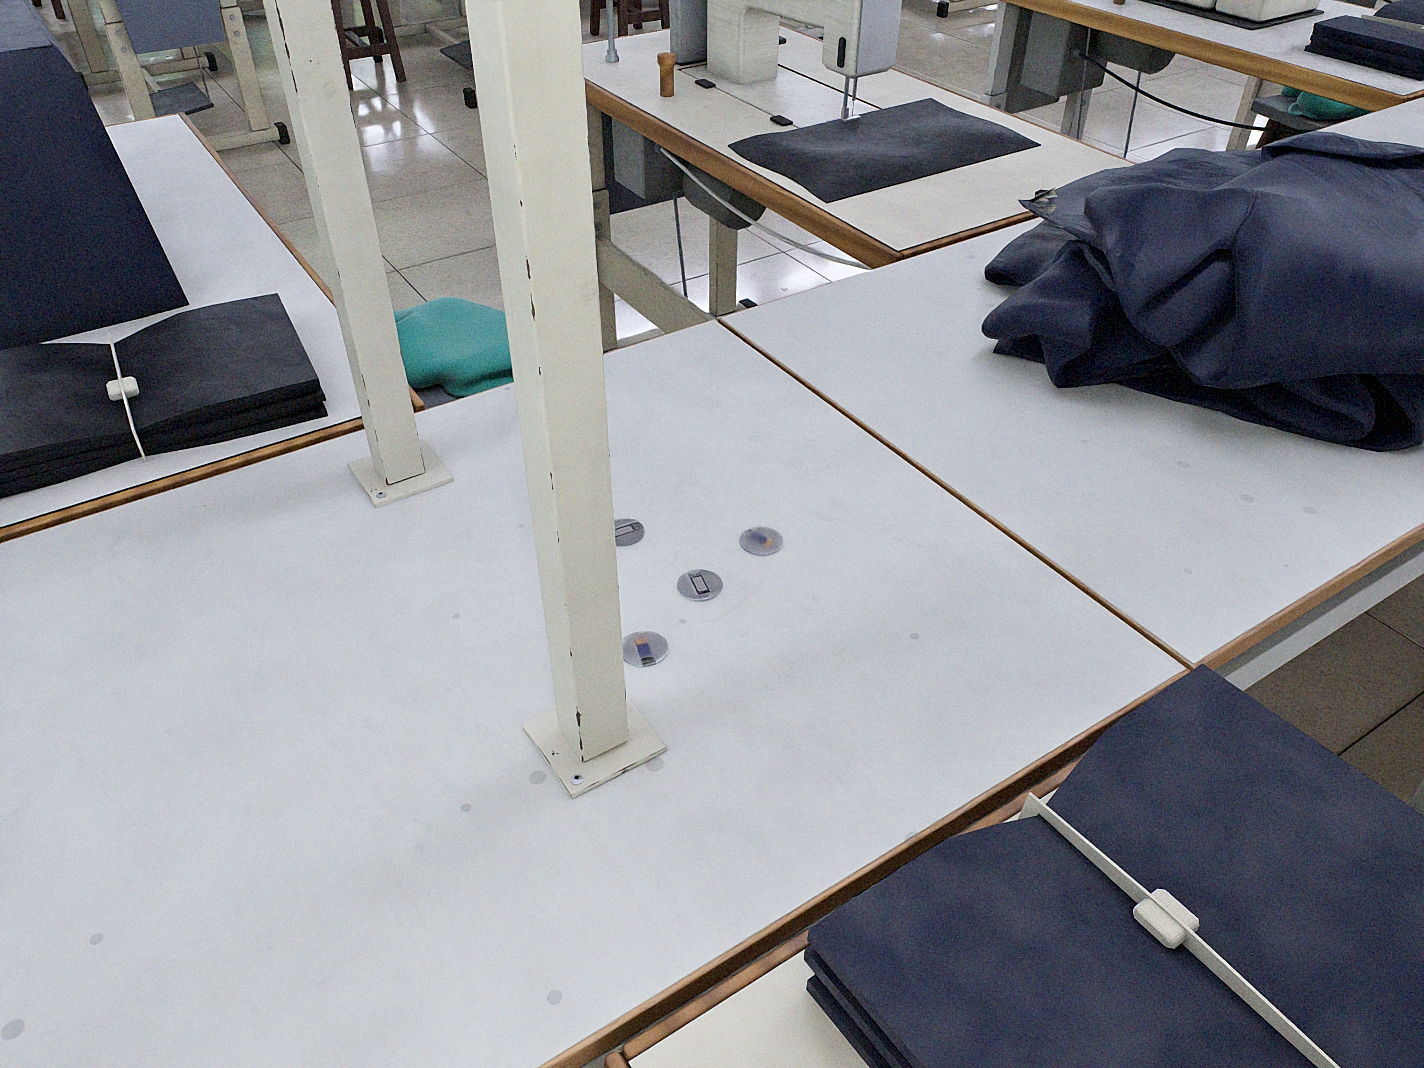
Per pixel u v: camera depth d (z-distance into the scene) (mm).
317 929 692
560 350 579
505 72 483
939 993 594
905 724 825
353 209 883
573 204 536
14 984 663
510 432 1128
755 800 770
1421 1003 594
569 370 590
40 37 1153
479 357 1714
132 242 1265
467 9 492
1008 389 1197
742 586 945
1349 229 1063
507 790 776
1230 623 912
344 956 678
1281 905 642
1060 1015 585
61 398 1101
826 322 1314
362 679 859
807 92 1987
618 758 793
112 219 1240
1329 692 1856
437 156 3773
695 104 1933
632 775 787
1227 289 1082
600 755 795
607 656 738
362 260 910
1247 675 974
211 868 726
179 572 956
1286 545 991
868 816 760
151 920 696
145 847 738
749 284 3029
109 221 1239
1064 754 813
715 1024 645
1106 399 1182
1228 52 2224
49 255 1223
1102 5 2477
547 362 579
